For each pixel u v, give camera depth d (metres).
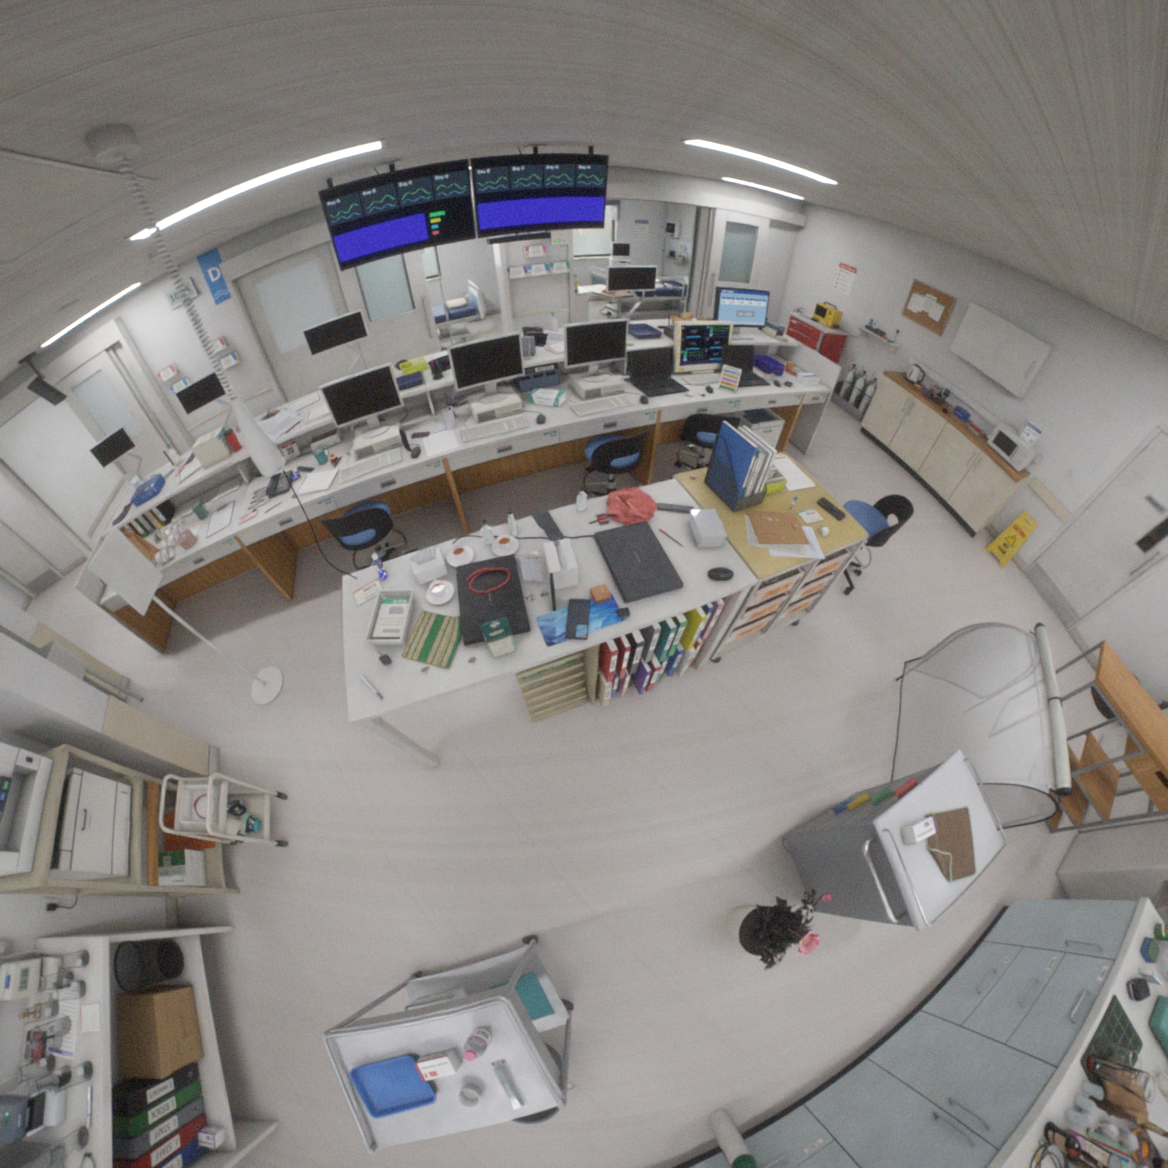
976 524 2.818
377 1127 0.464
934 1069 0.572
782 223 3.541
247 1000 1.077
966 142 0.367
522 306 3.847
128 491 2.170
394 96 0.527
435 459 2.313
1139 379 1.041
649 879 1.643
